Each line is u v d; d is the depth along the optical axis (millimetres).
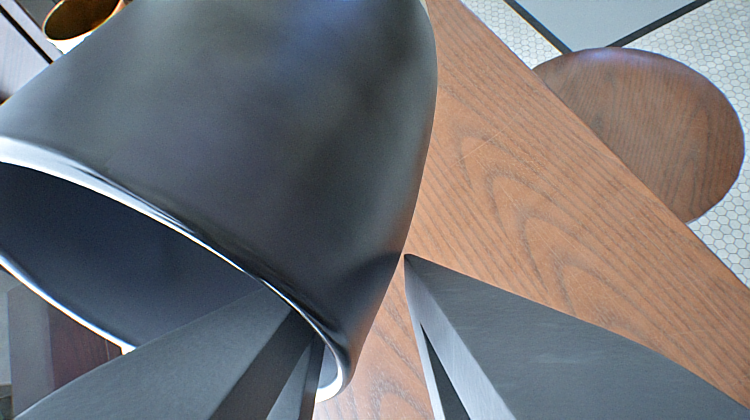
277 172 76
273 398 71
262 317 78
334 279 81
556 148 418
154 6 91
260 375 66
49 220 119
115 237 133
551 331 65
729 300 331
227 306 83
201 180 69
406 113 106
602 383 51
